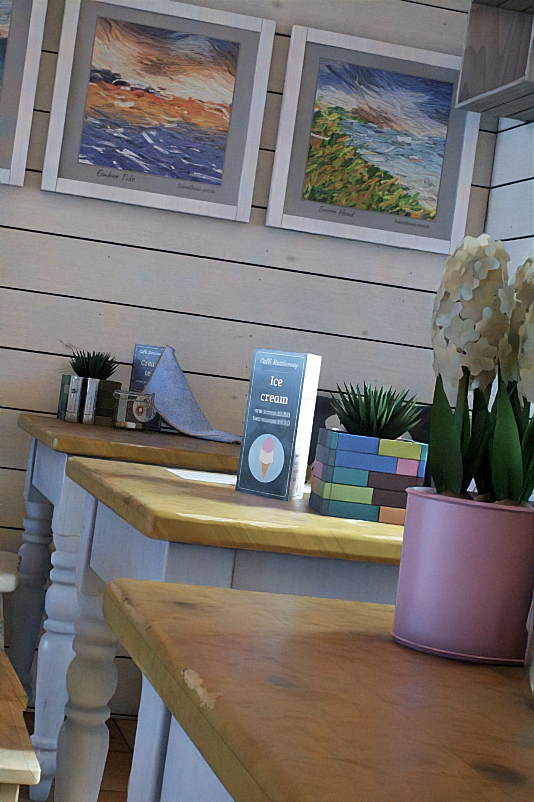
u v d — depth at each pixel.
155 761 1.089
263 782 0.674
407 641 1.037
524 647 1.023
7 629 3.909
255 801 0.679
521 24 3.924
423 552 1.032
